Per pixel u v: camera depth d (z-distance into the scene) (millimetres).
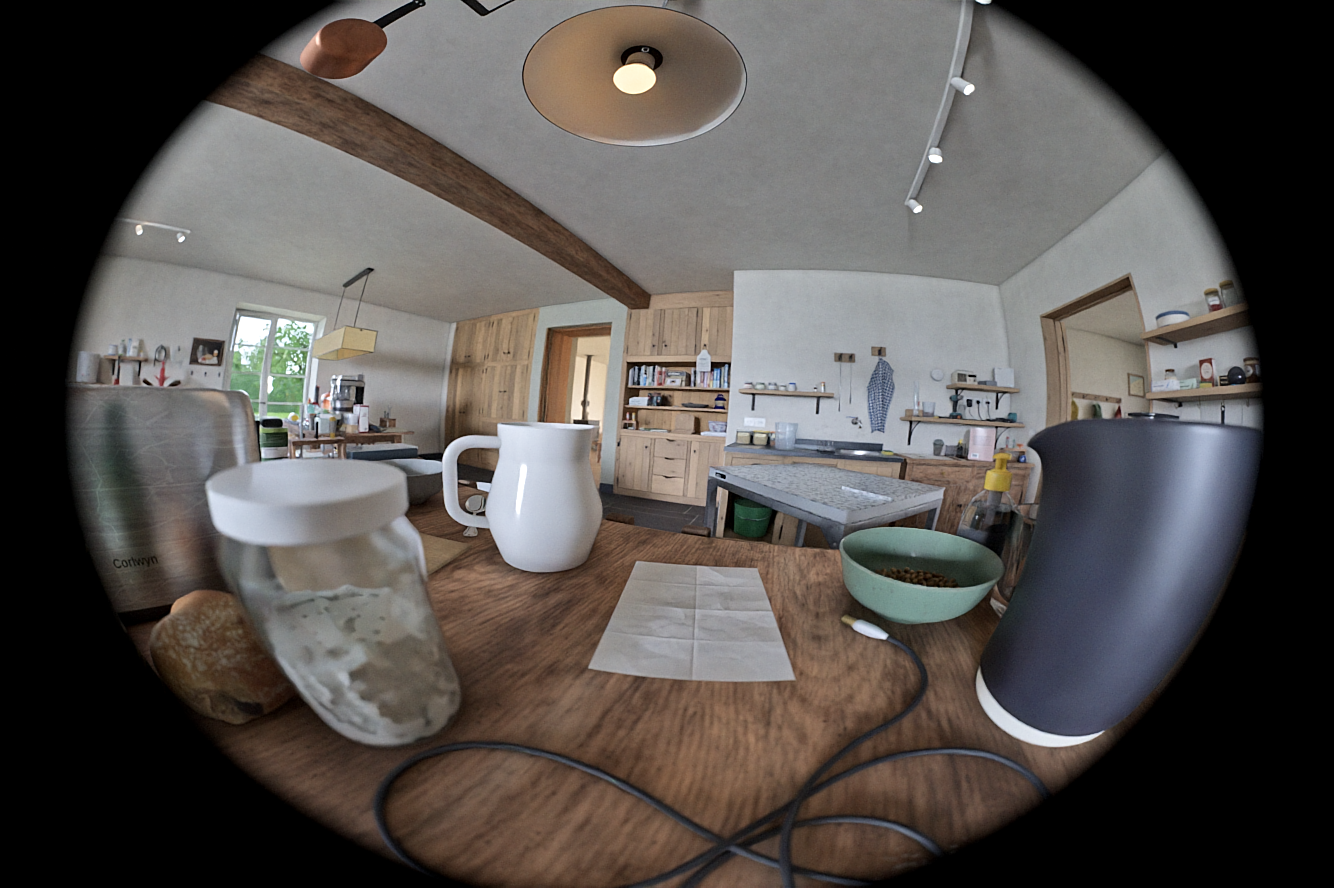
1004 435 1974
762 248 2272
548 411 4260
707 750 91
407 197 1381
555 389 4357
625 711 120
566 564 289
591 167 1367
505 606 215
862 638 179
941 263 1894
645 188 1586
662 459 3529
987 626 150
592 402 9234
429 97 623
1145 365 1515
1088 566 59
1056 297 1216
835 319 2493
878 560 273
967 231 1374
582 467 307
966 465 1787
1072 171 440
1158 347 451
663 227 2070
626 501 3416
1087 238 736
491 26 318
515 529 265
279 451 706
